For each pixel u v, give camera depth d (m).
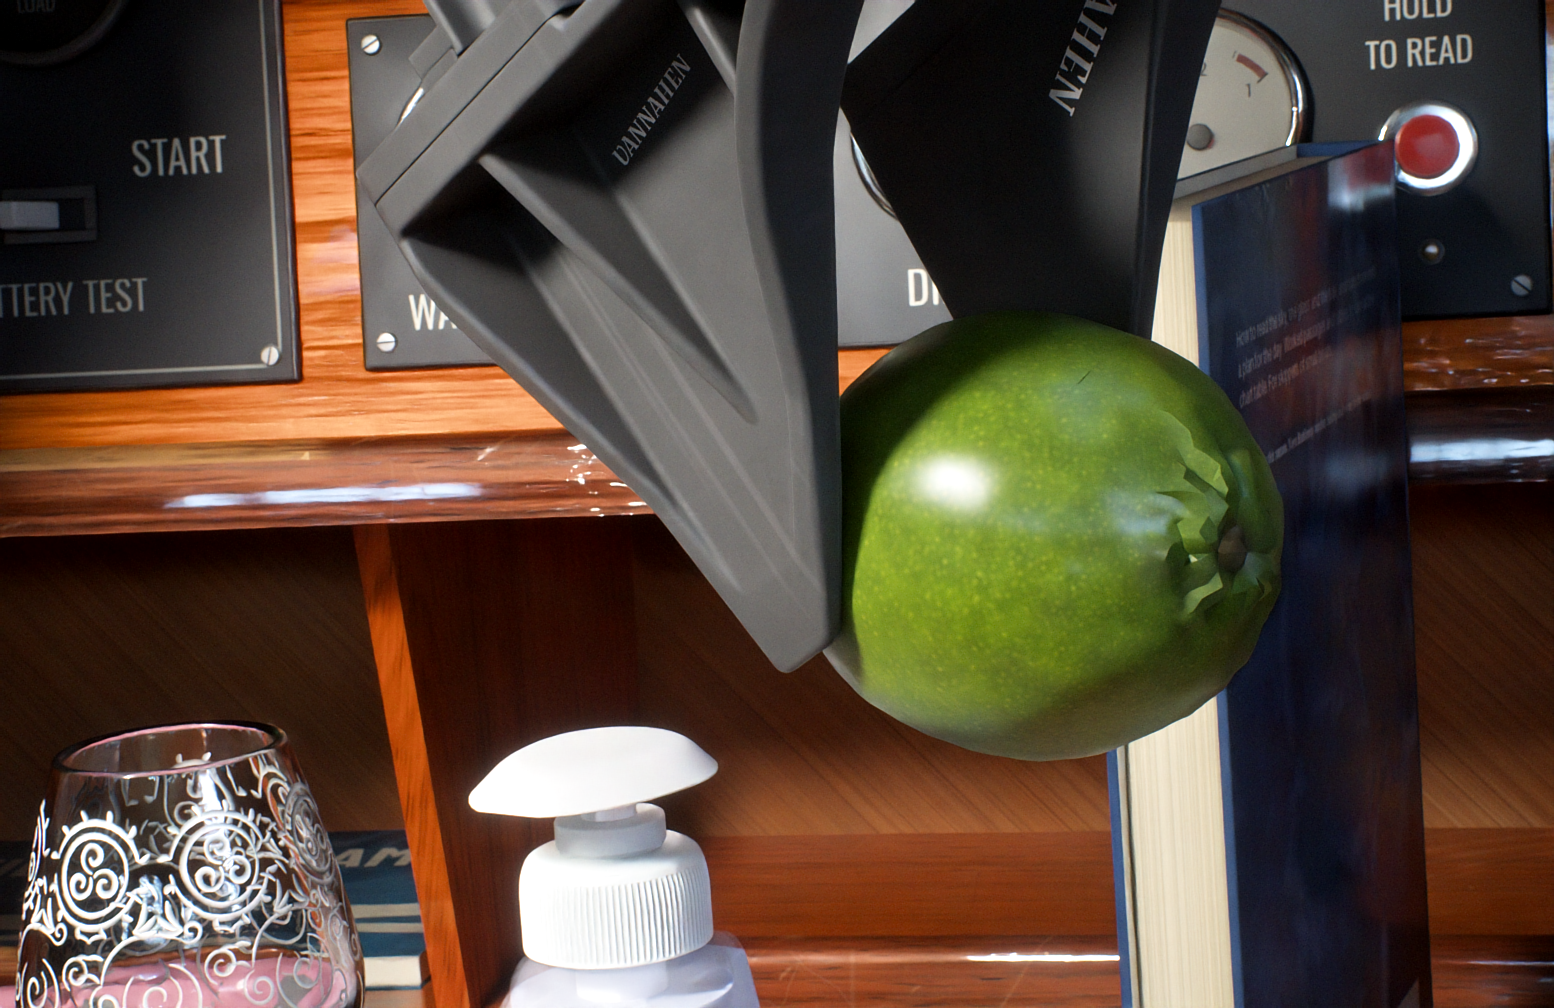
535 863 0.562
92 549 1.200
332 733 1.183
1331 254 0.698
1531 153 0.781
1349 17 0.788
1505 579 1.091
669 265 0.435
